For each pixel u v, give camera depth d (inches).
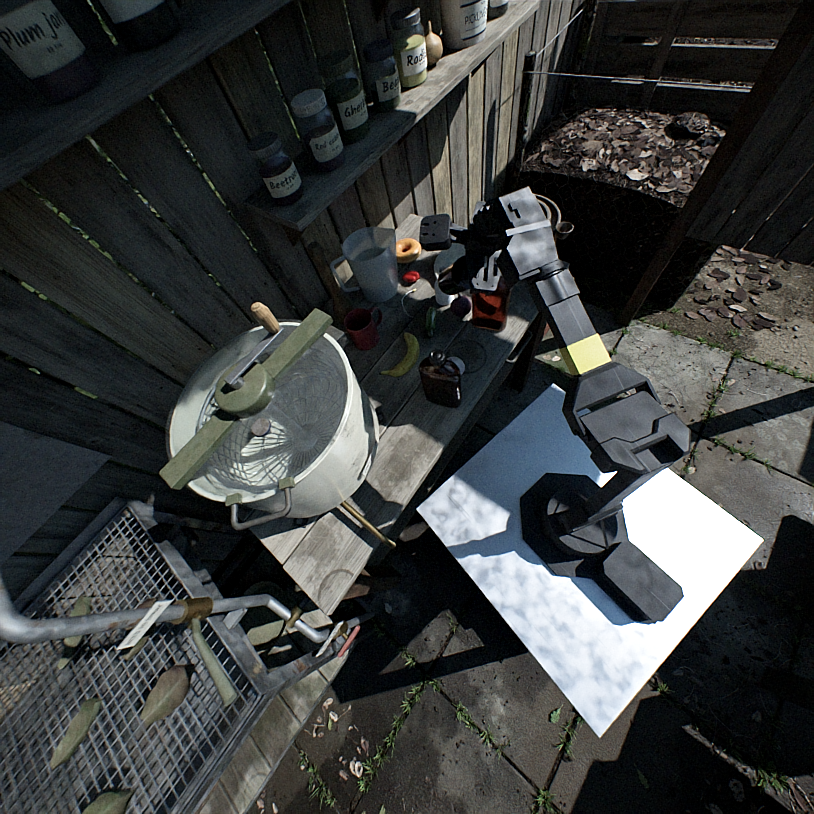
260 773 41.46
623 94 71.22
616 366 16.59
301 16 29.03
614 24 64.47
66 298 25.50
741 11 54.88
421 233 21.17
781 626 44.39
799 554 47.38
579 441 32.44
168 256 29.50
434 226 20.90
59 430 29.08
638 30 63.19
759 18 54.36
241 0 20.16
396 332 40.60
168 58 17.78
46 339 25.68
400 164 46.40
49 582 32.27
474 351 37.21
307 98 27.18
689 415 58.72
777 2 52.32
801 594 45.45
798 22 30.99
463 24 36.13
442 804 42.90
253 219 33.94
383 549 49.68
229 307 36.27
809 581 45.89
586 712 23.80
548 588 27.55
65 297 25.43
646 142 58.46
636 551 25.85
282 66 29.65
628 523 28.56
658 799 39.69
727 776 39.49
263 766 41.71
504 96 58.57
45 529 31.98
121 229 26.13
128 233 26.58
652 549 27.40
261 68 28.50
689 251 59.13
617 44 66.24
